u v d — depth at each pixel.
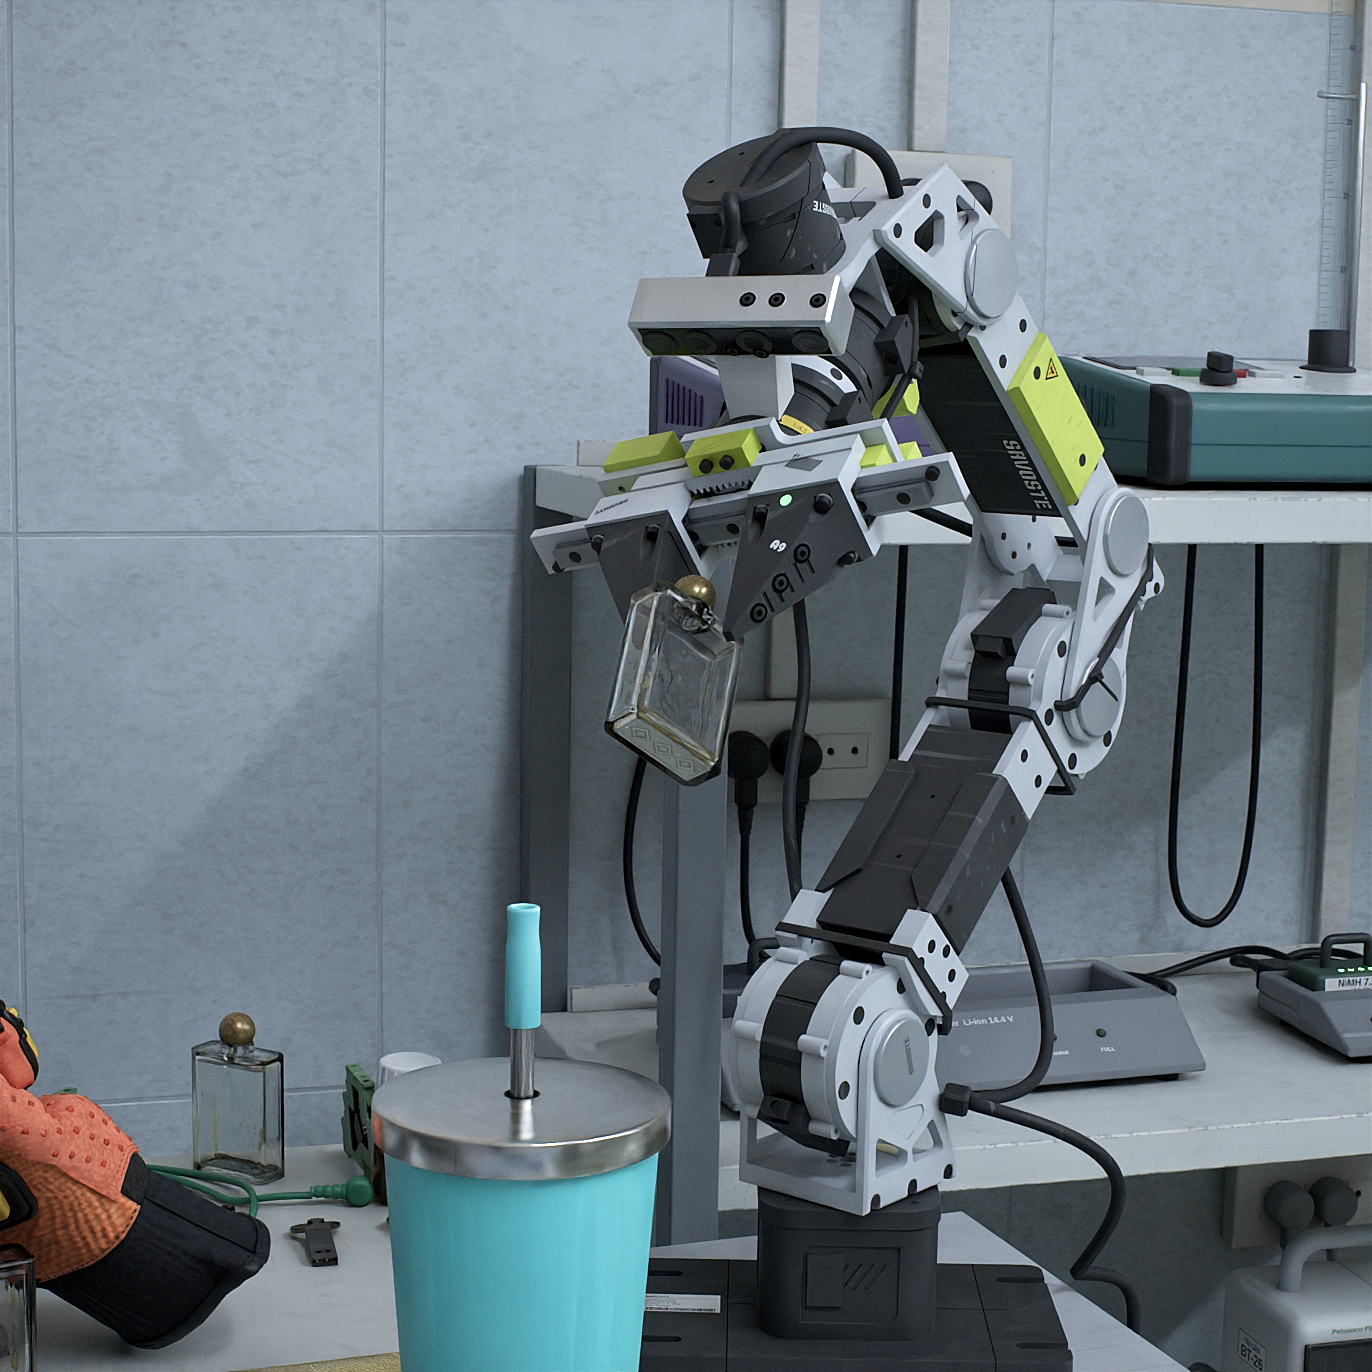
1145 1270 2.016
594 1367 0.818
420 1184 0.807
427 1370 0.821
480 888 1.813
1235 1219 2.005
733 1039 1.185
